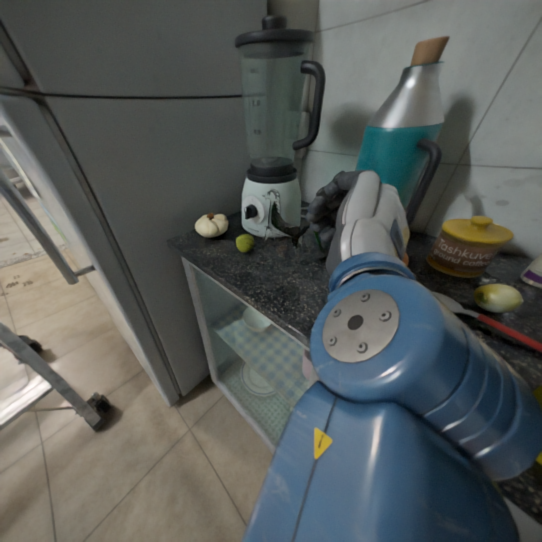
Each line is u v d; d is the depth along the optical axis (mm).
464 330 119
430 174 413
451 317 116
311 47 644
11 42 412
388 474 92
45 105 459
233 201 818
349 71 605
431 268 504
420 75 407
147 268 688
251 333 842
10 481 947
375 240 204
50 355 1335
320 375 135
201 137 648
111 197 554
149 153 573
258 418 944
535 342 351
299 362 748
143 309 751
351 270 191
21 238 2401
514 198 510
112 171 536
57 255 560
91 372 1241
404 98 419
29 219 506
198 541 796
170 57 536
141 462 945
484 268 467
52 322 1521
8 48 408
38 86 432
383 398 107
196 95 600
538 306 418
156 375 900
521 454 117
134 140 543
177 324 866
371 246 202
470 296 437
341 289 180
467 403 108
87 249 567
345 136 668
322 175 764
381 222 227
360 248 203
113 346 1356
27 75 431
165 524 826
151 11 493
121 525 834
